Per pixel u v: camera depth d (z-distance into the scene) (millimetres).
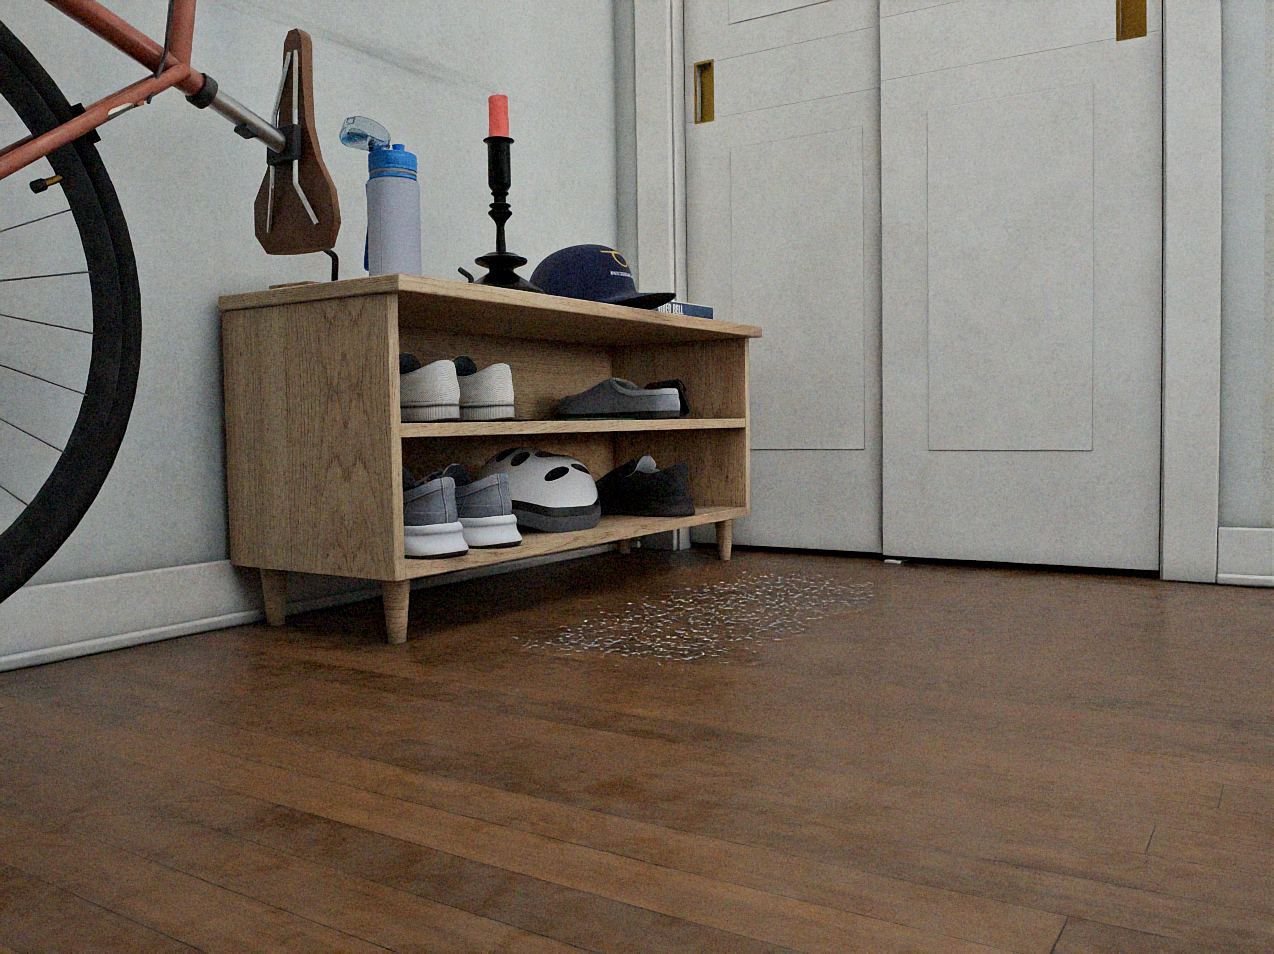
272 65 1568
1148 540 1808
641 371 2264
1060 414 1874
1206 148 1704
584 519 1747
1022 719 984
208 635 1443
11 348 1258
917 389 2015
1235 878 635
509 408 1531
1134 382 1806
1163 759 860
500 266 1595
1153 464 1797
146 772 869
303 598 1618
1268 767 833
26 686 1164
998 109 1901
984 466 1954
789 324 2188
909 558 2100
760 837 718
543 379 2102
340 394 1361
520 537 1535
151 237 1410
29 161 996
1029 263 1888
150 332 1412
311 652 1327
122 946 574
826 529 2171
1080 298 1844
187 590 1449
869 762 870
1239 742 899
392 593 1364
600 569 2036
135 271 1123
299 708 1064
